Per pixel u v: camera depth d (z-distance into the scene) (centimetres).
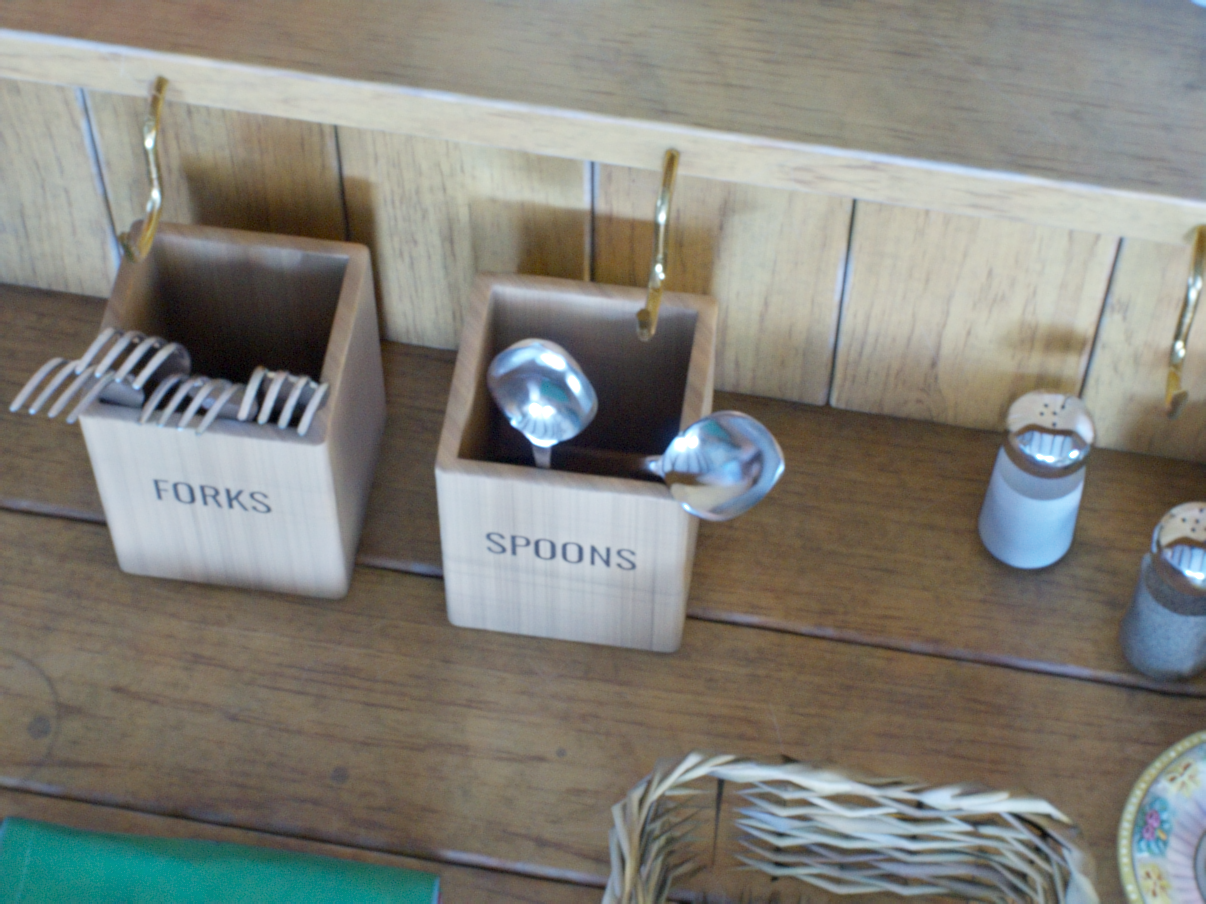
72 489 116.1
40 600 113.4
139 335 100.5
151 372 97.8
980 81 75.9
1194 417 113.9
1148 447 116.3
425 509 115.6
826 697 111.1
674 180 75.6
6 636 112.6
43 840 104.8
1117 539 114.9
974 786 101.1
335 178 110.9
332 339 106.1
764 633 112.6
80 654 112.1
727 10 77.2
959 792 101.0
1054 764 109.6
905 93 75.7
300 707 110.9
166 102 108.7
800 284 111.2
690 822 104.2
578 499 103.3
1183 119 75.3
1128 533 115.0
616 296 107.1
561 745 110.0
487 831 108.2
